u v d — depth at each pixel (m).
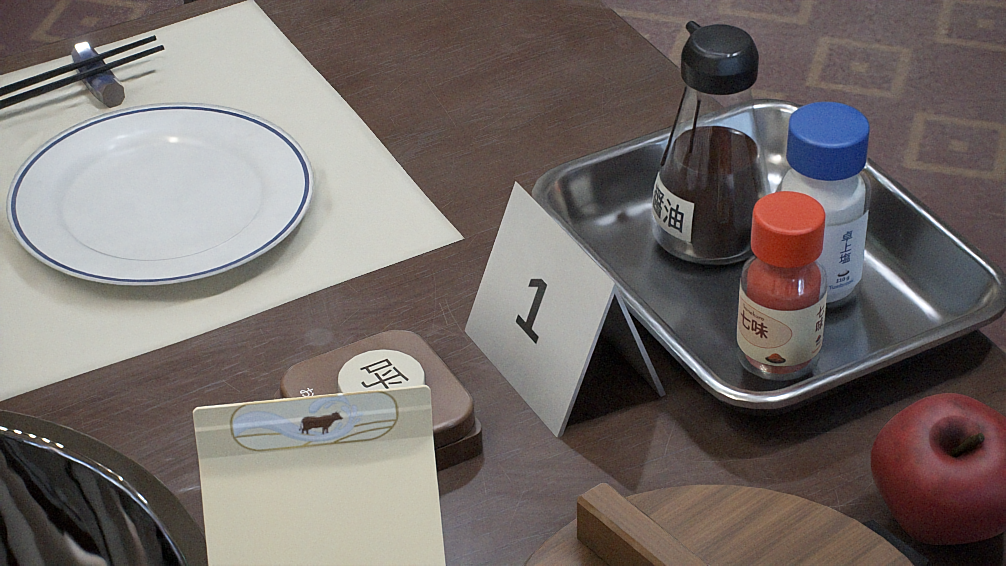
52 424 0.916
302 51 1.331
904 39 2.658
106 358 1.118
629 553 0.892
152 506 0.879
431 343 1.124
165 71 1.316
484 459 1.058
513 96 1.291
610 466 1.054
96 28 2.701
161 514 0.876
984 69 2.606
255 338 1.129
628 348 1.088
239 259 1.154
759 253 1.056
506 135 1.261
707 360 1.109
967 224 2.380
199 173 1.225
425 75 1.309
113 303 1.151
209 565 0.698
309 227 1.198
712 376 1.053
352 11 1.364
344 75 1.310
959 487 0.964
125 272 1.148
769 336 1.074
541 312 1.077
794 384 1.049
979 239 2.360
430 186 1.225
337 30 1.348
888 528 1.020
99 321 1.140
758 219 1.048
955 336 1.079
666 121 1.270
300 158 1.221
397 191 1.222
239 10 1.366
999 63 2.616
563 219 1.149
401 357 1.065
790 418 1.077
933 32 2.668
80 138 1.240
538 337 1.079
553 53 1.325
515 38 1.338
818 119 1.092
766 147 1.231
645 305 1.094
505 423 1.077
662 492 0.943
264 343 1.126
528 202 1.084
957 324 1.079
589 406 1.086
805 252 1.048
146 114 1.257
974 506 0.966
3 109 1.288
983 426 0.979
